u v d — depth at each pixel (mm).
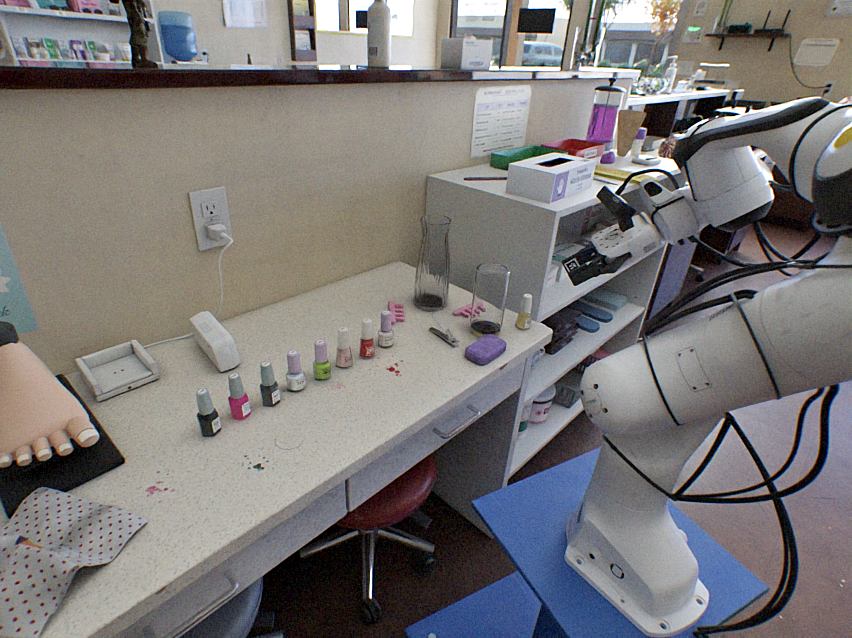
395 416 786
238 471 672
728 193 748
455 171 1356
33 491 614
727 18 4248
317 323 1030
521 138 1551
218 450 704
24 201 714
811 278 439
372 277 1241
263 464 685
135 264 857
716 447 646
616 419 587
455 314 1080
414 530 1400
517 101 1464
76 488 635
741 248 3625
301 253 1107
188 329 977
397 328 1027
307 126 996
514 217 1150
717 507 1517
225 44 4625
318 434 742
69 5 3652
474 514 1406
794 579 565
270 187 989
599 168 1455
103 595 517
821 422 502
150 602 525
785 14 3989
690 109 3376
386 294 1162
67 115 712
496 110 1409
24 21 3604
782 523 578
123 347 861
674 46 4574
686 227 855
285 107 947
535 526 834
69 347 831
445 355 946
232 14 4560
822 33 3879
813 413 1948
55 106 699
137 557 555
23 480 629
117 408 772
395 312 1080
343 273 1224
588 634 682
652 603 688
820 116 559
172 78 772
